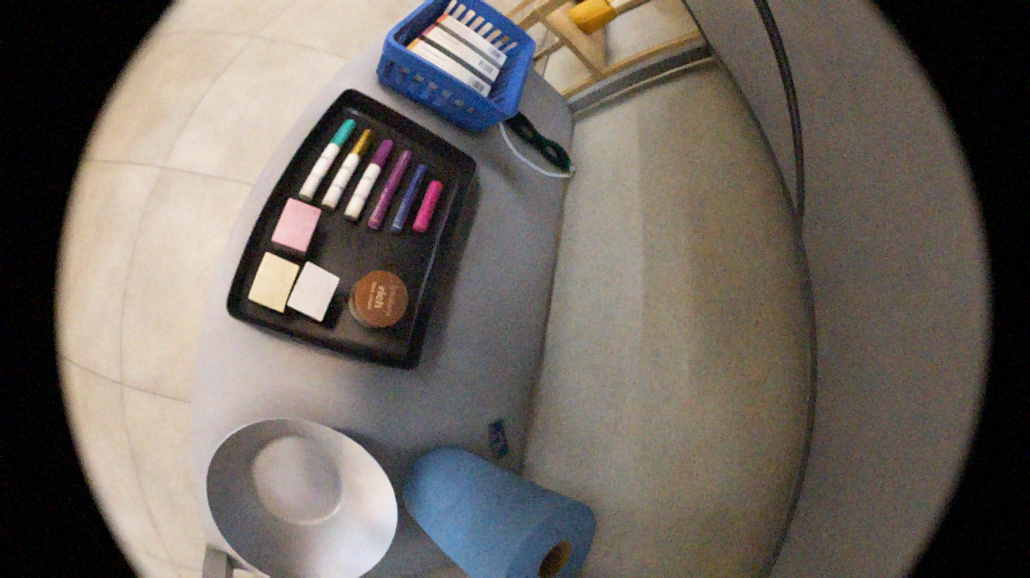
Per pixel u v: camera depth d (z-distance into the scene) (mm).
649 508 299
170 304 249
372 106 275
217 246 330
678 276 376
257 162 375
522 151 495
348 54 480
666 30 504
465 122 382
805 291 208
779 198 277
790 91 97
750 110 279
